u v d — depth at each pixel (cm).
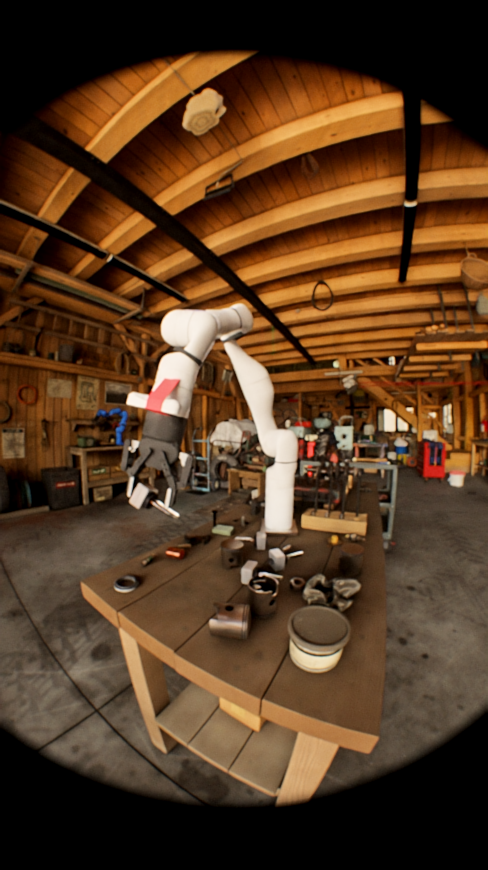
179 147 140.9
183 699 51.0
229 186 159.1
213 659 27.8
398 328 511.1
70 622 102.9
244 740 38.1
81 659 80.0
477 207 147.2
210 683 24.9
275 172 170.2
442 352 342.2
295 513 94.8
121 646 93.9
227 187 156.1
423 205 173.2
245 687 22.9
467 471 485.3
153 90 77.6
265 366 877.1
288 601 41.6
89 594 41.9
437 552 169.7
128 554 194.6
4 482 223.2
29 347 293.6
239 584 48.2
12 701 46.6
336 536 66.1
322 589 43.6
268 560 55.4
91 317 381.4
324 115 101.4
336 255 266.9
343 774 34.0
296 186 185.4
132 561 55.4
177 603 40.9
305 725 17.8
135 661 45.1
